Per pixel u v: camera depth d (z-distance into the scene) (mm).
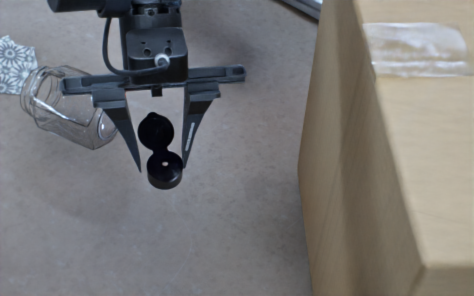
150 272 614
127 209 661
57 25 851
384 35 379
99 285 604
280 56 821
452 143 328
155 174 584
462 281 292
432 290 298
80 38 835
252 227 650
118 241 636
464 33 383
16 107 752
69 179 685
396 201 321
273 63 812
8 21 854
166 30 505
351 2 412
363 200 390
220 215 659
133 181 685
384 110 345
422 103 347
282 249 634
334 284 490
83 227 646
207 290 603
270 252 632
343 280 455
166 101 764
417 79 358
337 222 473
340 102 453
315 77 558
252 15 874
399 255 317
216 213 661
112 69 481
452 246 287
